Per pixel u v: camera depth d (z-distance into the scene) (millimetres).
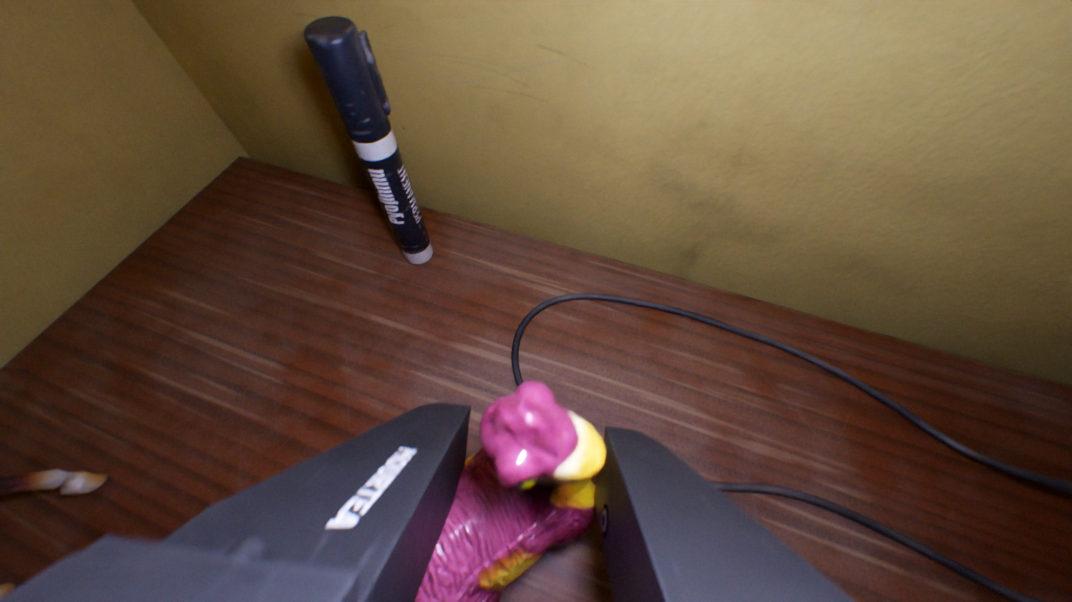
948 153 153
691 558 65
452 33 184
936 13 123
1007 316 204
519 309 224
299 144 300
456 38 186
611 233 258
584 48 169
